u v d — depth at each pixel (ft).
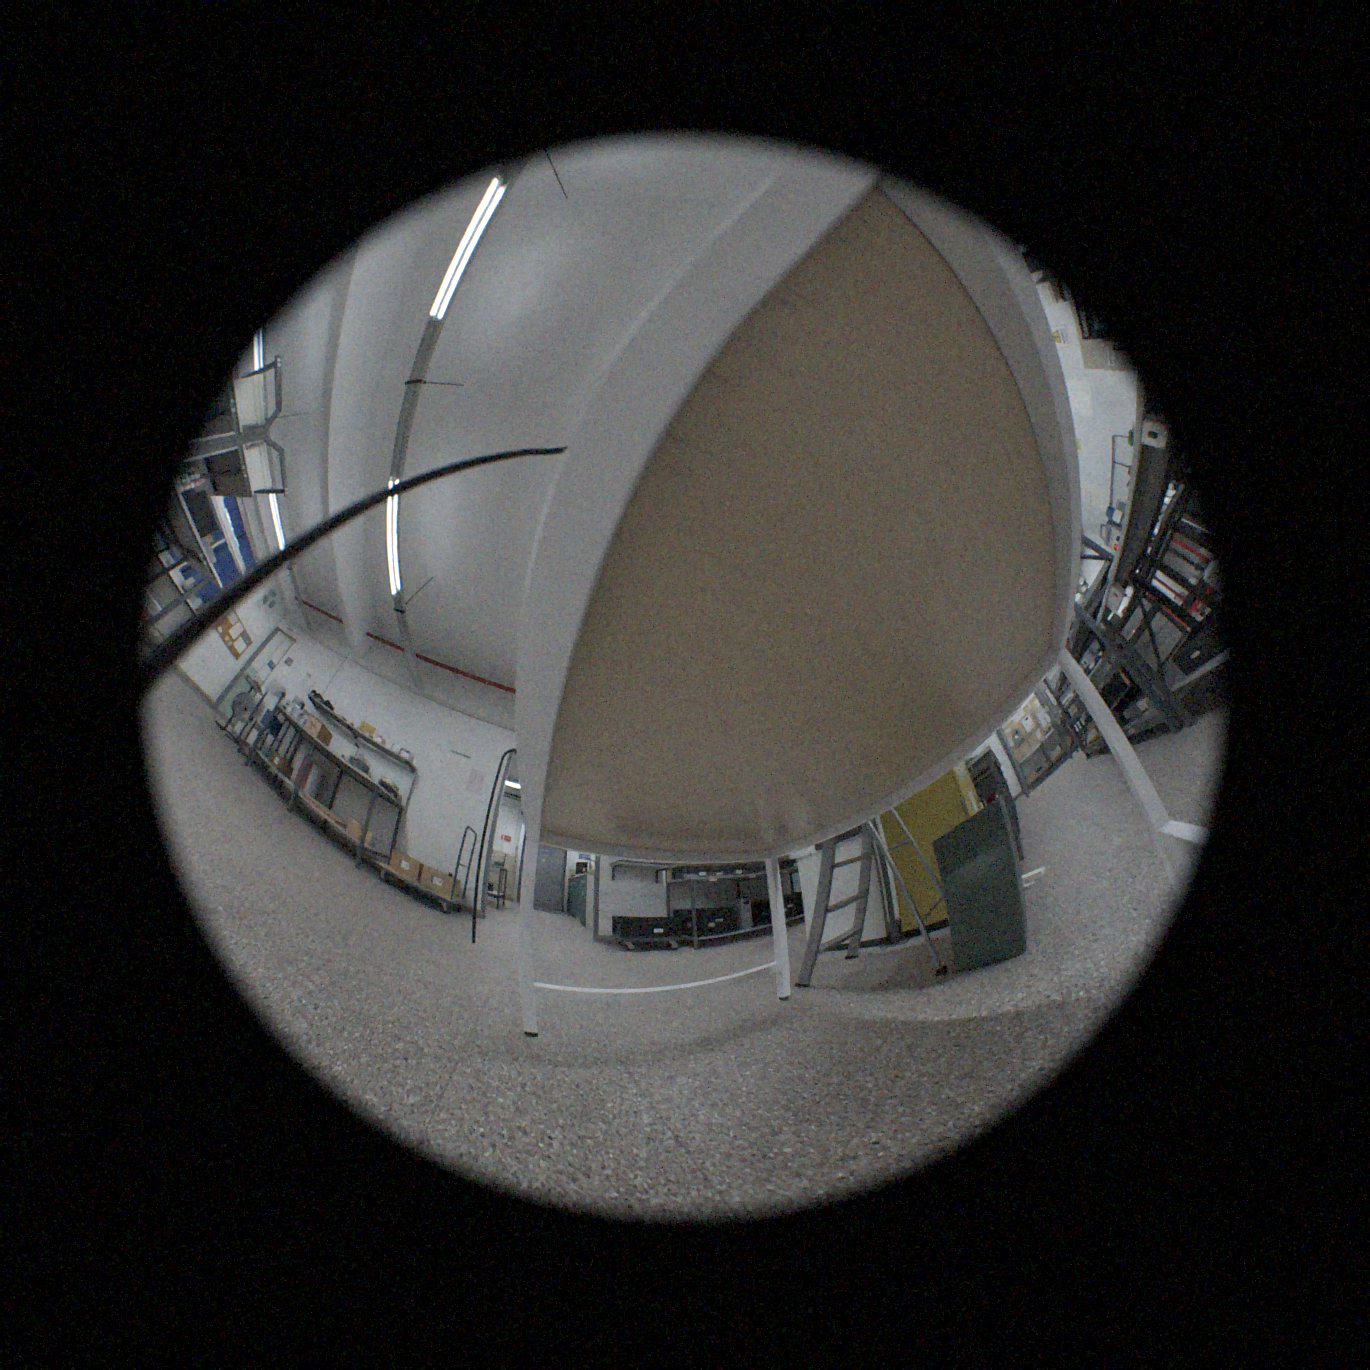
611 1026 1.155
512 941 3.760
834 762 1.389
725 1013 1.558
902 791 2.055
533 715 0.767
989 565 0.513
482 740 9.380
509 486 5.886
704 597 0.673
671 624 0.727
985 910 0.725
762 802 1.735
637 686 0.885
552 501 0.372
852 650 0.808
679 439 0.407
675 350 0.199
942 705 1.105
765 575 0.632
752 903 8.980
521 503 6.374
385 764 5.890
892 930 2.353
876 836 2.590
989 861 1.007
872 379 0.236
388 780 5.143
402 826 5.222
